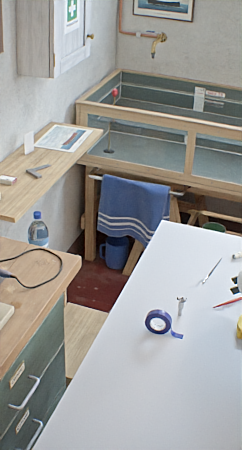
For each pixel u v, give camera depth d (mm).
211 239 1800
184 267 1671
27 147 2193
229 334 1436
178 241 1784
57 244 2871
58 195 2751
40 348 1526
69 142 2301
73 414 1203
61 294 1596
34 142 2296
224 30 2819
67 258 1677
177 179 2639
